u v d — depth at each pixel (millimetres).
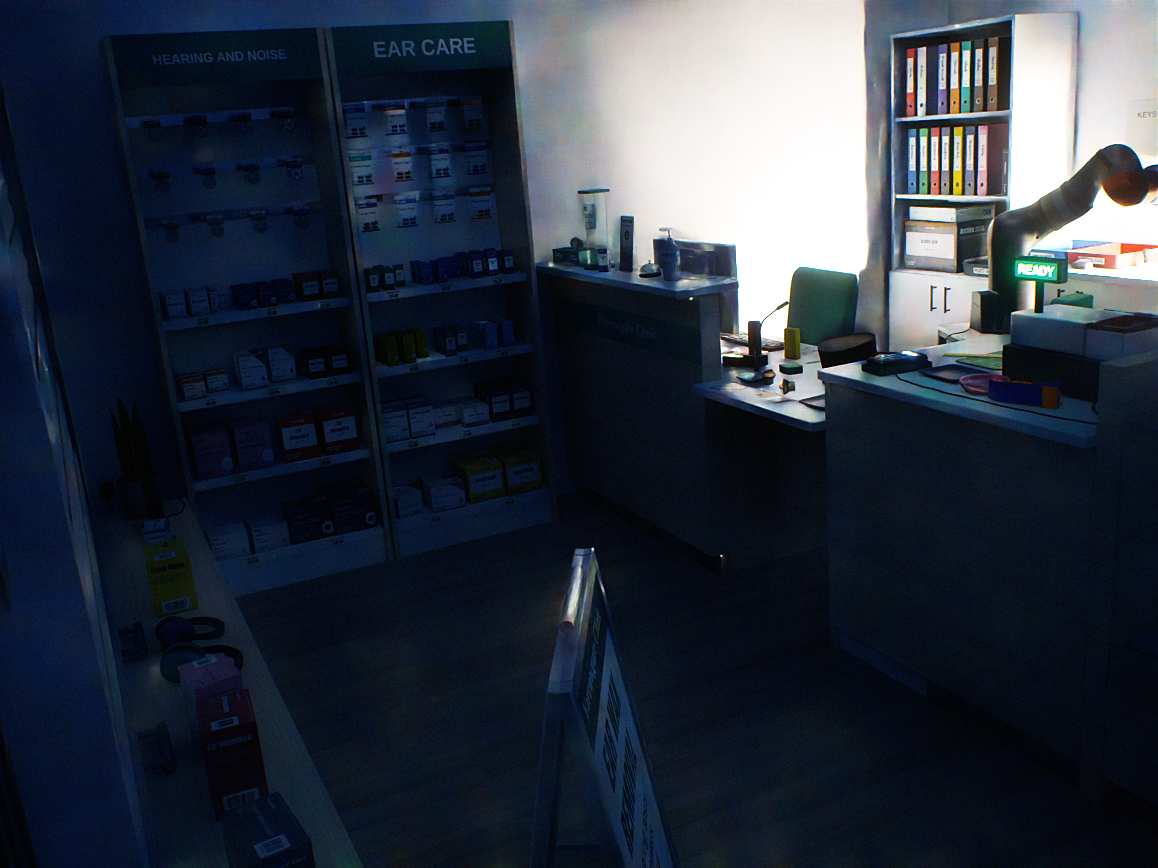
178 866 1919
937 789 2706
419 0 4385
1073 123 4980
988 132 5006
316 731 3214
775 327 5480
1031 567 2647
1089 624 2520
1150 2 4560
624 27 4794
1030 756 2810
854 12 5299
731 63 5062
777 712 3113
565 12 4662
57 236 3994
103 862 995
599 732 1587
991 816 2588
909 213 5643
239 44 3810
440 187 4548
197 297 4003
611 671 1823
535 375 4636
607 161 4891
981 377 2883
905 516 3027
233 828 1759
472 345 4683
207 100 4089
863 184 5536
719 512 4013
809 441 3876
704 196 5146
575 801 2778
